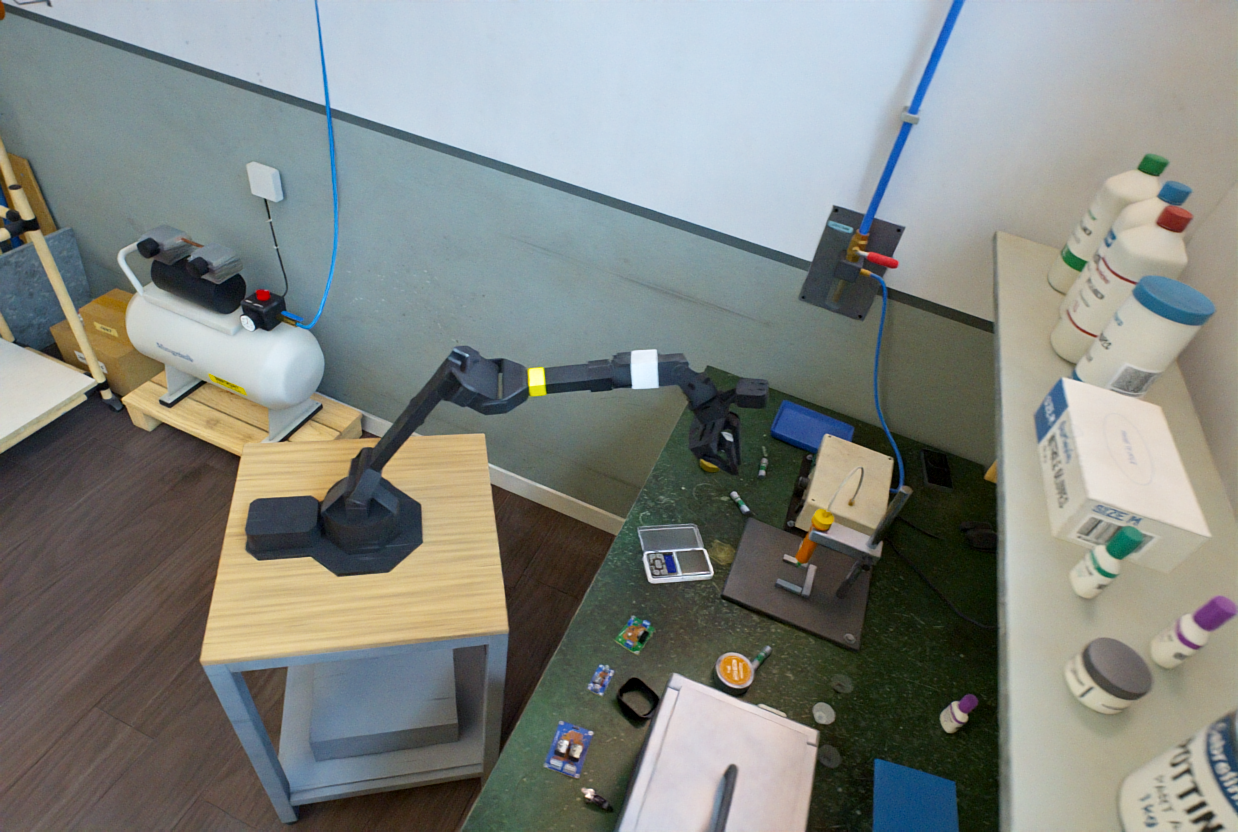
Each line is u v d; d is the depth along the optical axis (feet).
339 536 4.026
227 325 6.611
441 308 6.668
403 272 6.574
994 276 3.982
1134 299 2.816
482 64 5.089
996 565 4.671
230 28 5.685
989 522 4.955
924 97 4.197
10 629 5.938
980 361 5.040
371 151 5.896
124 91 6.513
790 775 2.777
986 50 3.948
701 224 5.209
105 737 5.451
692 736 2.834
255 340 6.633
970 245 4.599
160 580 6.470
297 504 4.118
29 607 6.099
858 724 3.713
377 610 3.904
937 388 5.289
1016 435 2.884
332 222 6.529
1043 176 4.211
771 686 3.800
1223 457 3.119
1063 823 1.755
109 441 7.534
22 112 7.203
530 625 6.723
